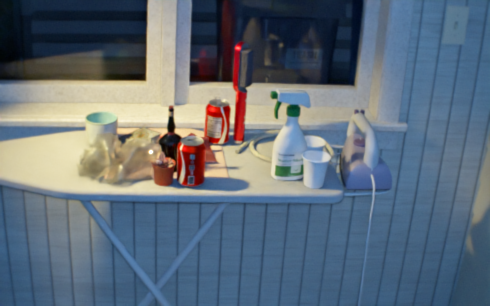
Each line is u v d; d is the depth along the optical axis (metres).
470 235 2.423
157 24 2.150
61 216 2.278
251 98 2.274
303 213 2.348
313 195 1.859
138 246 2.347
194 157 1.804
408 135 2.266
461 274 2.483
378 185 1.907
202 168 1.831
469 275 2.419
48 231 2.298
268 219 2.346
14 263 2.336
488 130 2.284
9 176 1.838
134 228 2.319
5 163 1.898
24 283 2.371
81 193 1.801
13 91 2.194
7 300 2.394
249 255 2.396
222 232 2.352
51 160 1.930
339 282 2.474
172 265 2.145
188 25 2.160
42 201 2.251
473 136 2.288
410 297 2.531
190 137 1.844
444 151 2.302
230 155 2.019
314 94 2.287
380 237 2.413
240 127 2.065
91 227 2.304
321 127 2.199
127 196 1.813
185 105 2.254
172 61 2.181
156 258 2.372
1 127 2.126
